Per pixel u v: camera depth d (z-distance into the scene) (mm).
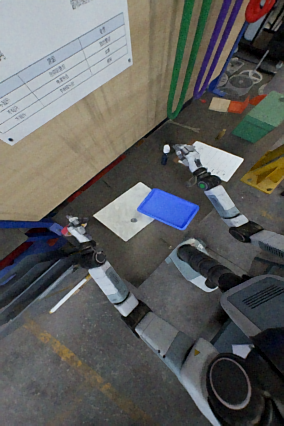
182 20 305
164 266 1333
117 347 1175
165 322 383
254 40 1860
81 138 407
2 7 172
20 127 278
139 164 731
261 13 454
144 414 1066
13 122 264
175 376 1122
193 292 1275
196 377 237
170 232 640
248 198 1500
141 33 311
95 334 1199
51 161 391
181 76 529
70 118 339
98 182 707
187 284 1292
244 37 1993
